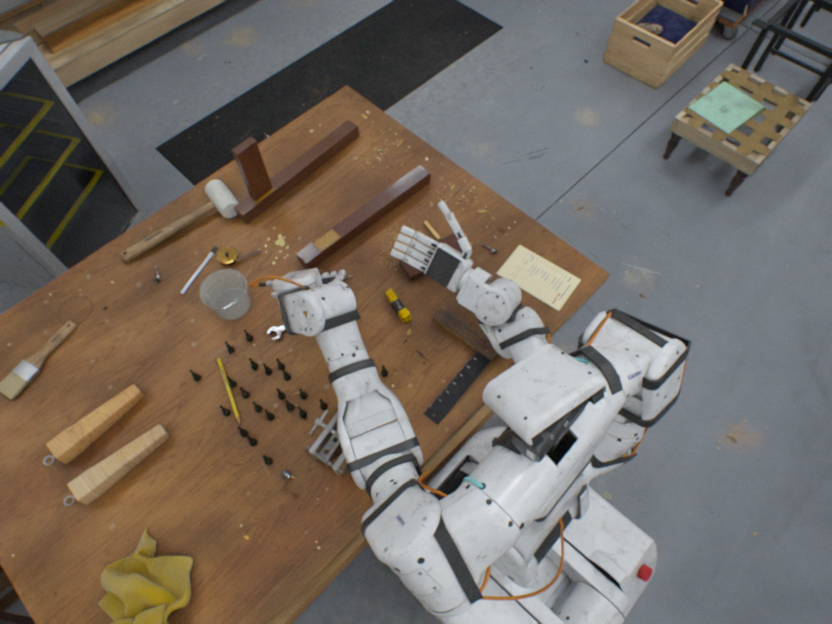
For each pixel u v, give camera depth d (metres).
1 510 1.166
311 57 2.962
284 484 1.182
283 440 1.226
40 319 1.379
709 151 2.378
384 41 3.014
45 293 1.414
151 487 1.183
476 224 1.494
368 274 1.425
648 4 2.900
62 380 1.301
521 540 1.001
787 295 2.246
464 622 1.391
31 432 1.244
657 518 1.856
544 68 2.901
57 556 1.122
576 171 2.569
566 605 1.443
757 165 2.267
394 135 1.652
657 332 0.935
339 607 1.748
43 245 1.974
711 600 1.740
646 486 1.905
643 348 0.870
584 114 2.740
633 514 1.863
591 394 0.691
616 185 2.527
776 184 2.515
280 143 1.644
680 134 2.424
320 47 2.999
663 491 1.896
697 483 1.907
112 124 2.760
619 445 0.988
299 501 1.165
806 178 2.528
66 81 2.709
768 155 2.356
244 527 1.142
